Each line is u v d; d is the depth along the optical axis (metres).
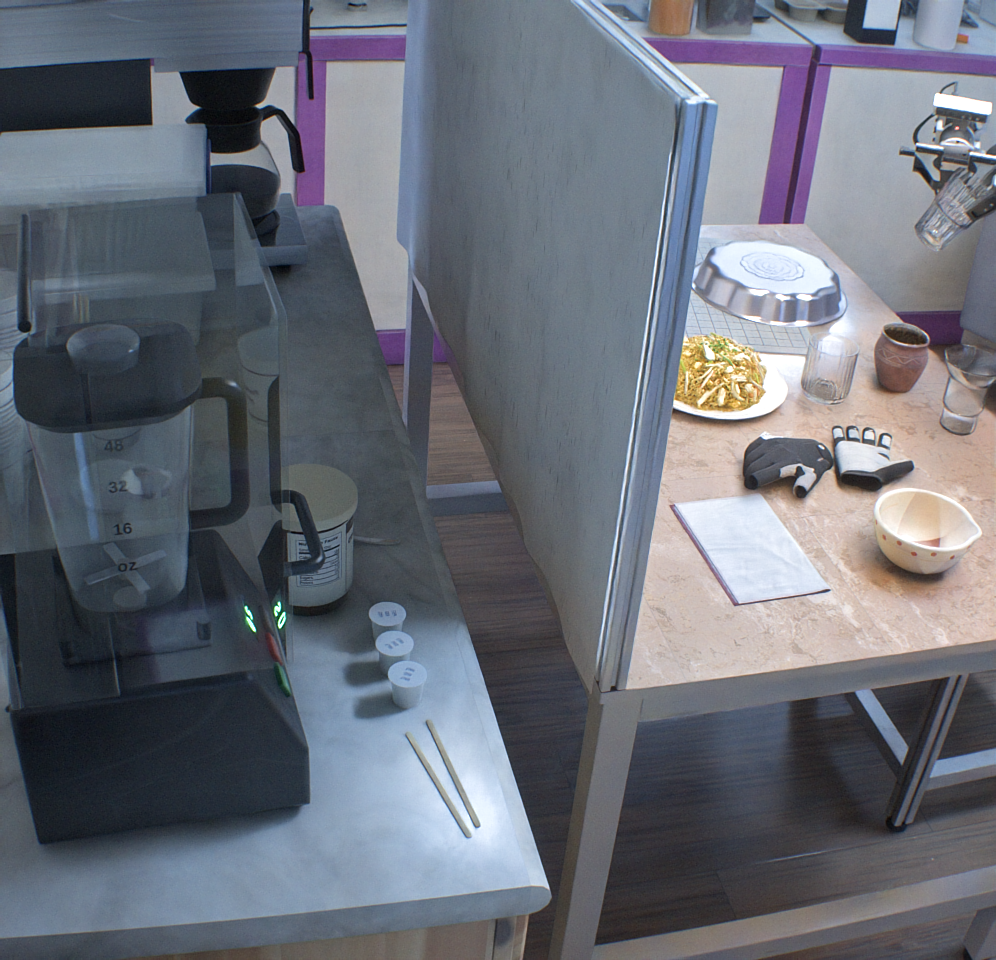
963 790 2.476
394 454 1.640
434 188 2.135
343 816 1.162
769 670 1.549
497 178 1.727
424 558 1.475
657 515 1.792
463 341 2.040
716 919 2.202
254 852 1.120
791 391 2.096
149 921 1.049
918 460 1.954
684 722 2.597
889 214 3.736
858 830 2.383
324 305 1.952
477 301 1.878
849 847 2.348
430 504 2.781
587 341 1.430
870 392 2.113
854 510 1.834
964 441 2.010
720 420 2.006
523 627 2.803
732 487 1.860
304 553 1.333
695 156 1.161
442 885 1.107
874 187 3.675
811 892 2.258
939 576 1.720
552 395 1.560
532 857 1.141
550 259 1.538
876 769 2.515
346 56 3.151
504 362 1.803
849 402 2.081
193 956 1.093
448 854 1.135
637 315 1.257
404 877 1.111
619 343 1.312
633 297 1.264
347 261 2.082
